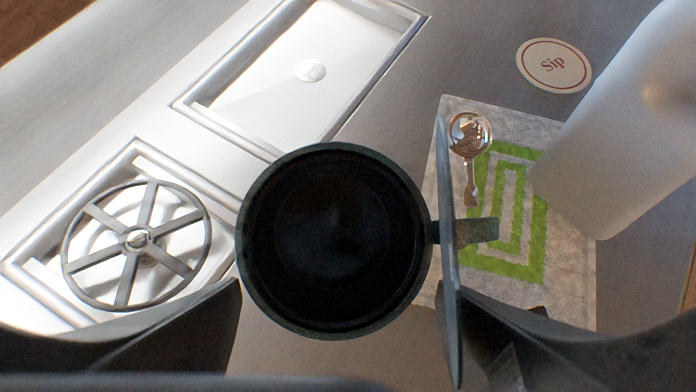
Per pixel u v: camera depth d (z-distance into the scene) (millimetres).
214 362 120
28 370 53
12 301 398
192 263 450
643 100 332
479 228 147
